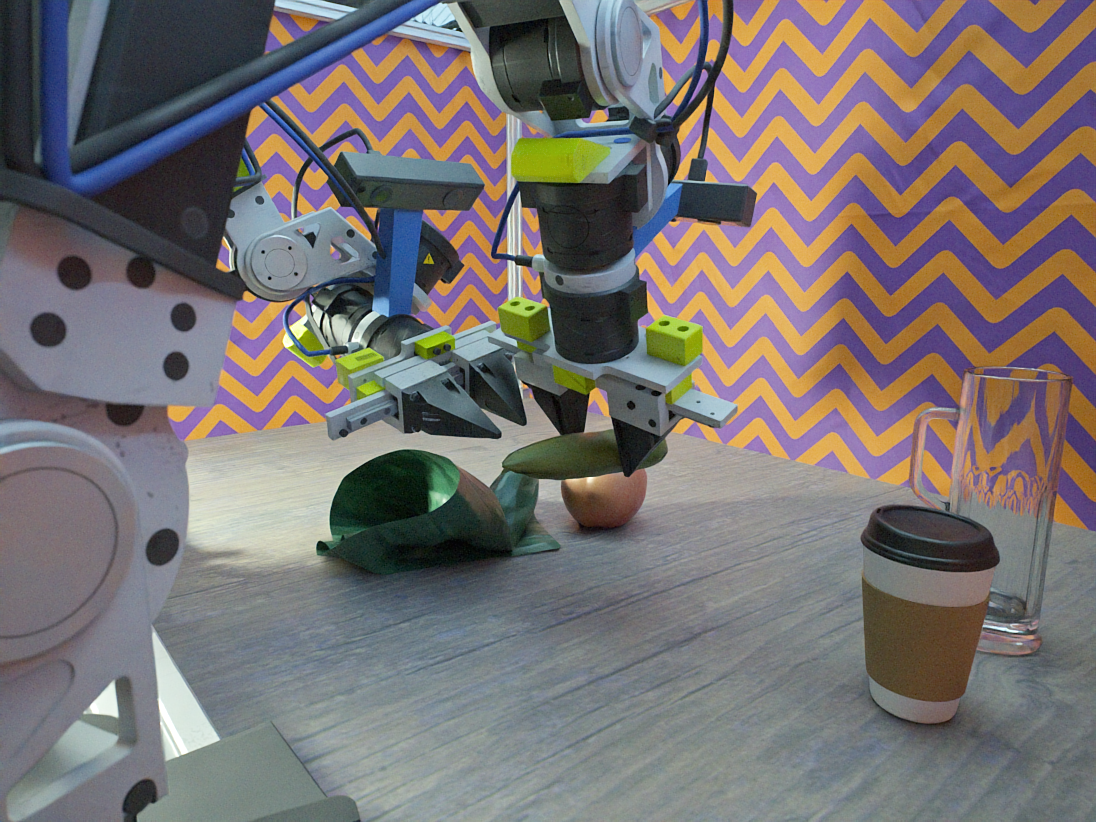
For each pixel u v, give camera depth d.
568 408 0.547
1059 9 0.671
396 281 0.601
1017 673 0.460
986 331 0.747
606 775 0.367
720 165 0.966
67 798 0.155
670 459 0.938
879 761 0.378
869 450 0.857
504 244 1.305
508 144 1.271
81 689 0.156
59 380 0.146
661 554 0.638
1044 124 0.689
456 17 0.370
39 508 0.142
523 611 0.535
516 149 0.400
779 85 0.888
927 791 0.358
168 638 0.497
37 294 0.141
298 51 0.184
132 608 0.164
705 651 0.482
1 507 0.136
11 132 0.130
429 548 0.633
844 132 0.834
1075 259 0.683
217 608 0.539
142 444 0.170
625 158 0.427
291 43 0.183
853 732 0.401
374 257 0.613
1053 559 0.633
